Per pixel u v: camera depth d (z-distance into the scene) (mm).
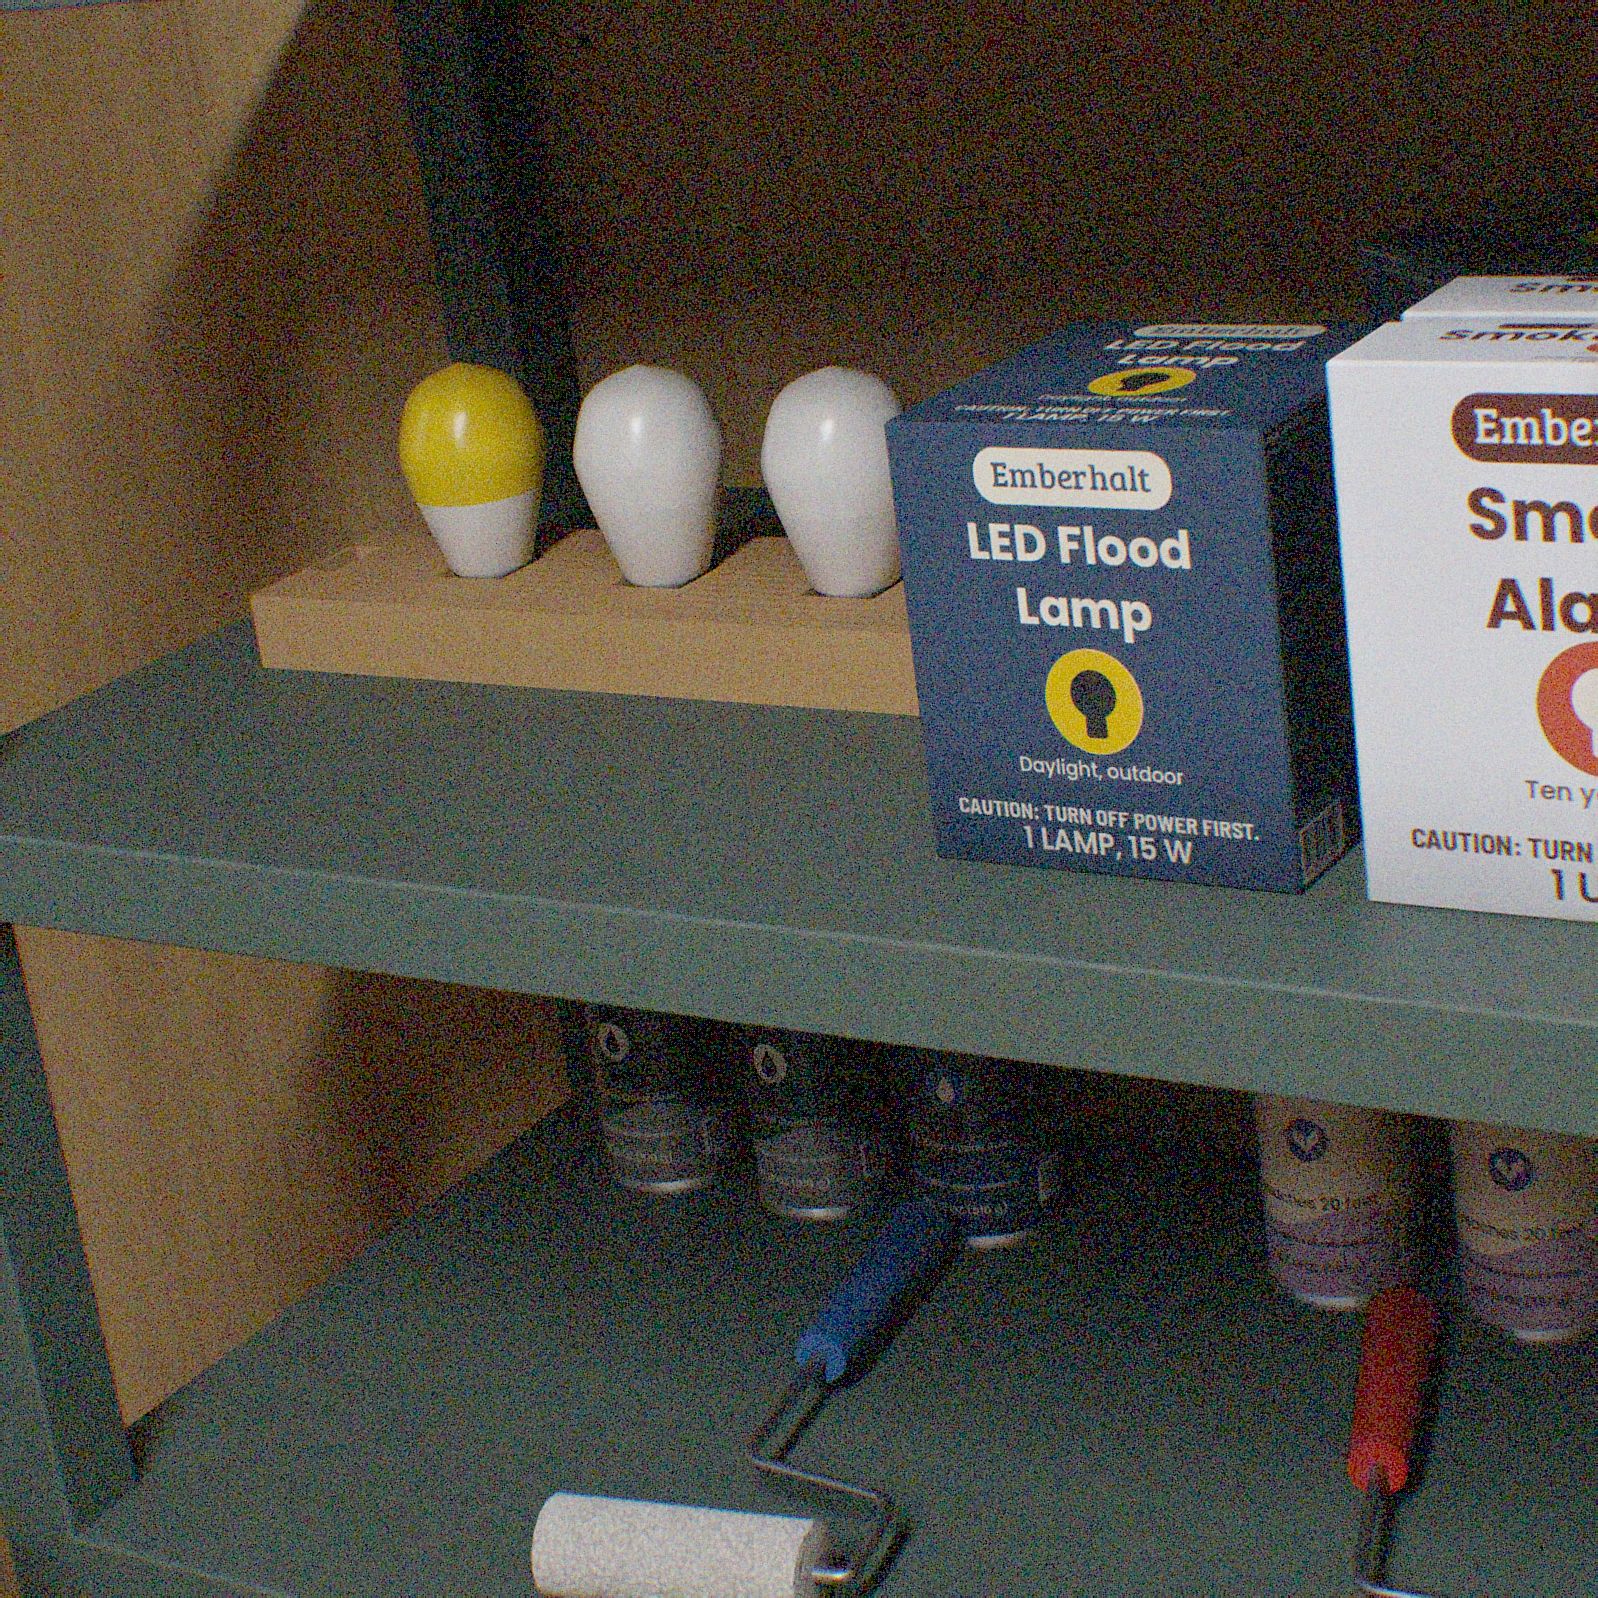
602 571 1305
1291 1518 1221
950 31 1386
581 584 1292
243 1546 1300
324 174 1591
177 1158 1900
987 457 992
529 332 1517
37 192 1696
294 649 1339
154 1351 1972
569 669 1265
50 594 1794
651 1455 1324
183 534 1725
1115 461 969
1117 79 1353
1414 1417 1234
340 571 1358
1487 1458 1240
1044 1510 1249
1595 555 900
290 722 1278
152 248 1667
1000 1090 1423
